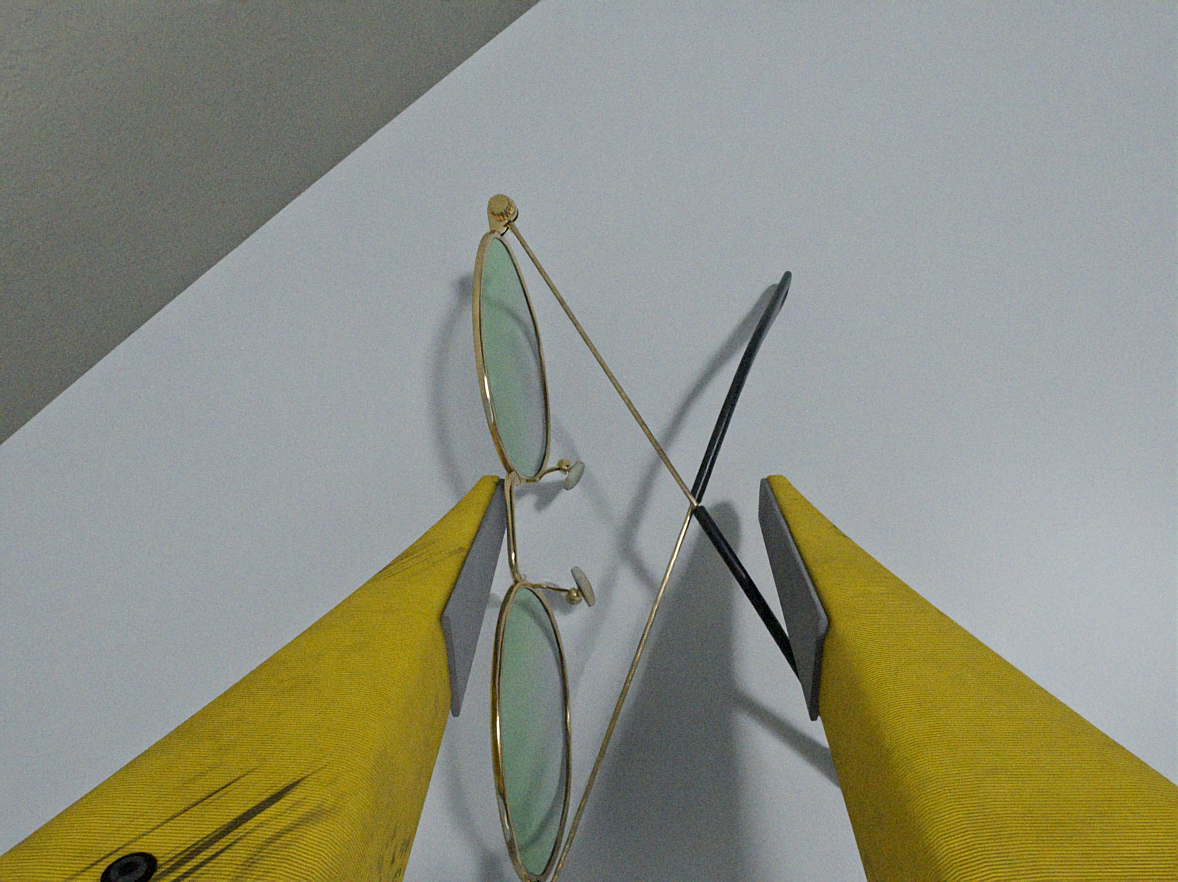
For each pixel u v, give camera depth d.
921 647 0.099
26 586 0.200
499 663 0.135
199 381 0.207
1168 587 0.160
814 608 0.111
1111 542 0.164
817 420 0.180
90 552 0.200
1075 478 0.168
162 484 0.201
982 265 0.183
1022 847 0.069
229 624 0.189
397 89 0.304
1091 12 0.196
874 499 0.174
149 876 0.067
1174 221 0.179
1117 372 0.173
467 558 0.127
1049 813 0.072
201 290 0.215
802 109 0.201
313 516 0.193
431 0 0.284
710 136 0.203
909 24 0.202
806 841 0.159
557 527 0.183
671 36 0.212
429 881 0.168
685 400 0.186
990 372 0.177
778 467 0.179
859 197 0.192
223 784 0.078
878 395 0.179
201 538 0.196
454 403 0.195
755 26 0.209
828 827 0.159
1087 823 0.071
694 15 0.213
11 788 0.187
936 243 0.186
